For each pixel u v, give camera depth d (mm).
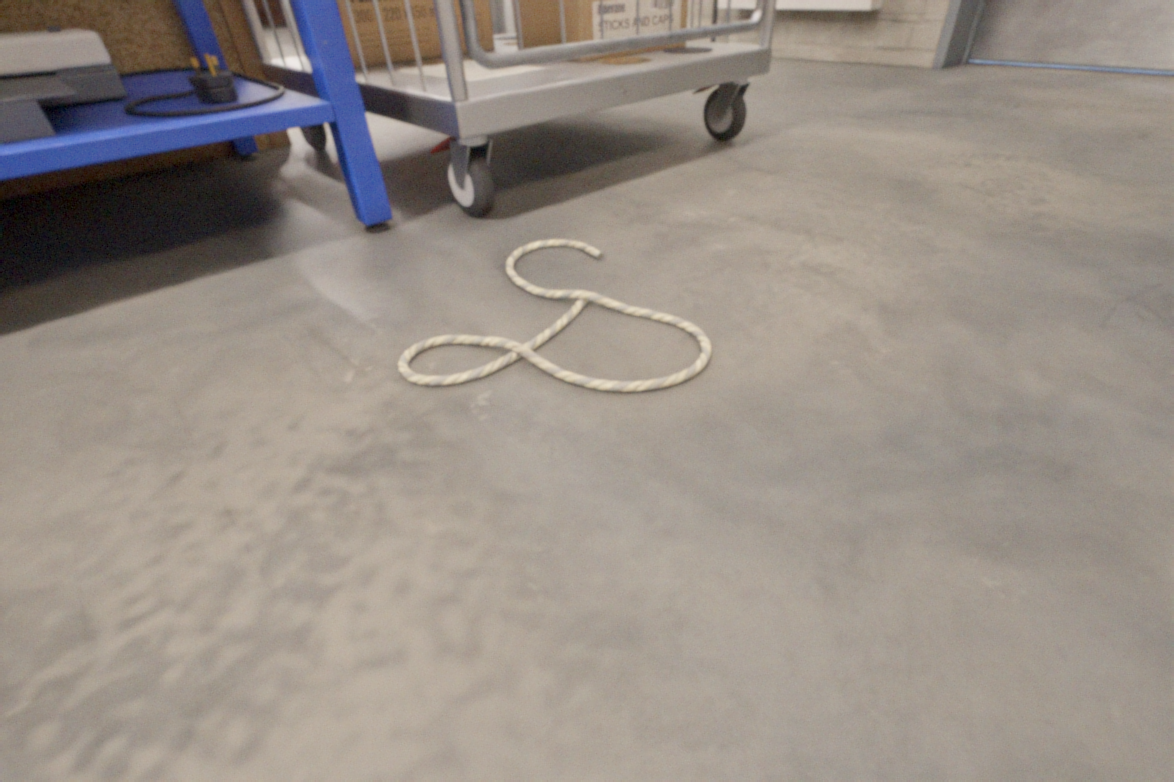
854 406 459
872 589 325
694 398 475
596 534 364
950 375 488
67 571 355
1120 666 285
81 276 723
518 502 388
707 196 890
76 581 348
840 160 1025
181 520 385
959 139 1113
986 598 318
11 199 1008
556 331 563
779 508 376
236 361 546
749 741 264
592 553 352
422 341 547
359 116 727
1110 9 1610
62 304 660
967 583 326
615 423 452
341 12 938
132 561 359
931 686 281
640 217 825
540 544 359
